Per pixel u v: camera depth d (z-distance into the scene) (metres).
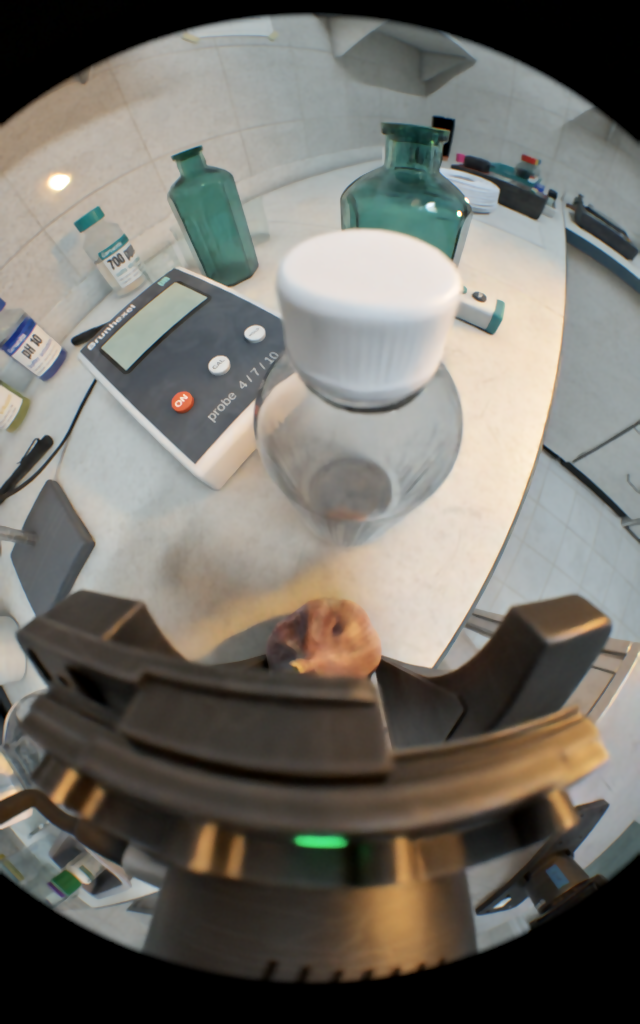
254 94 0.144
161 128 0.134
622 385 0.475
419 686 0.068
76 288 0.245
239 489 0.169
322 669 0.094
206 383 0.145
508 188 0.246
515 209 0.279
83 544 0.160
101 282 0.271
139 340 0.150
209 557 0.159
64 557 0.157
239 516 0.164
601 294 0.344
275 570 0.153
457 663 0.715
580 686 0.157
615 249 0.254
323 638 0.104
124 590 0.159
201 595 0.153
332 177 0.365
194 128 0.164
